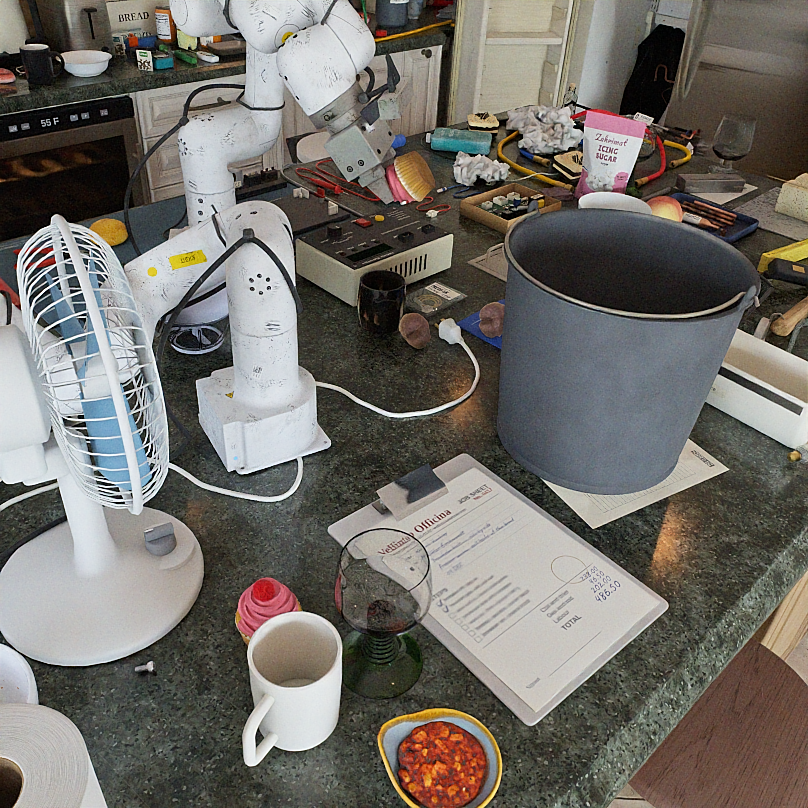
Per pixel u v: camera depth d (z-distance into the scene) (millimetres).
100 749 691
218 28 1105
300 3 981
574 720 737
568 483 989
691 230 1008
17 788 466
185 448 1021
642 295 1086
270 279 874
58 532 863
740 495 1002
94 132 2401
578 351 867
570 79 3430
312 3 982
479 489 979
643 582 877
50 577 801
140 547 838
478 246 1555
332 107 981
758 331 1226
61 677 746
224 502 945
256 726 631
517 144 2067
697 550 921
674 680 784
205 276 862
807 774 987
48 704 723
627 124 1653
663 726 755
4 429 631
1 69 2299
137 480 622
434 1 3540
